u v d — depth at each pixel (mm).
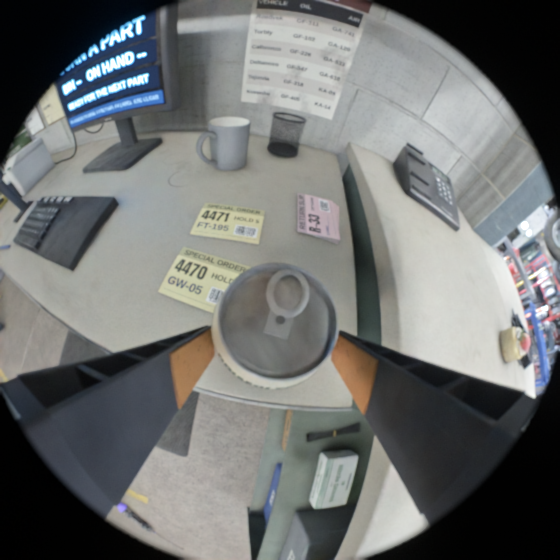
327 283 231
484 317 193
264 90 315
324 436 449
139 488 439
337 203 319
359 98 288
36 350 603
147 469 537
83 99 146
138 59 119
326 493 301
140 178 282
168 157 328
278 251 242
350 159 382
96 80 120
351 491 338
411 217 263
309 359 72
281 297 83
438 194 296
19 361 471
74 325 144
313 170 368
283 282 87
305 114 366
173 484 528
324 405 161
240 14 121
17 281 128
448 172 362
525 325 237
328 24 130
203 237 235
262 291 83
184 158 329
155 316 177
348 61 206
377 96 269
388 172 347
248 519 418
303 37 173
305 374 66
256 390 161
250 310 78
